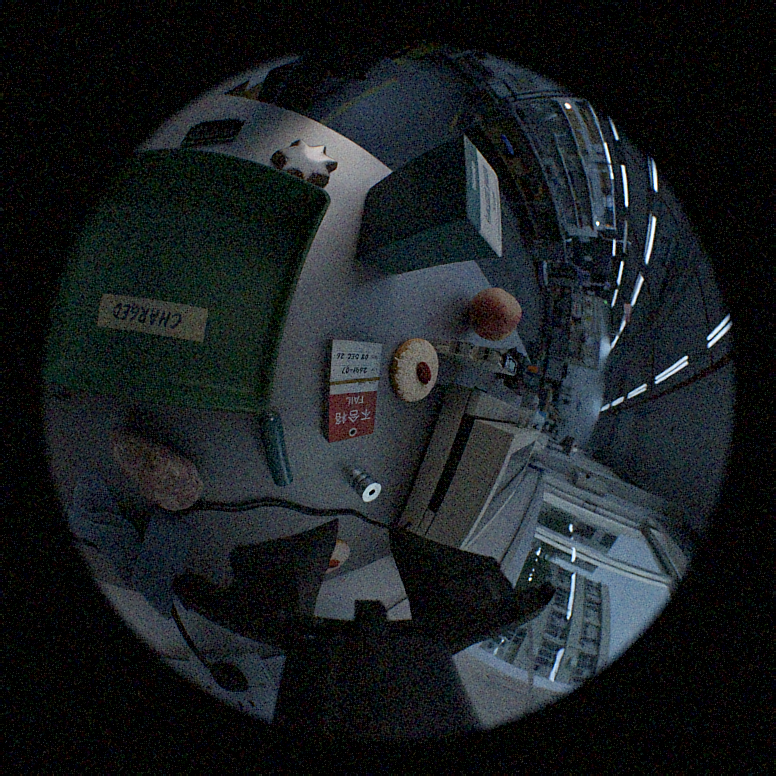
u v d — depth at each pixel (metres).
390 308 0.194
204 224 0.069
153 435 0.080
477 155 0.068
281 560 0.051
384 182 0.117
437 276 0.226
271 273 0.114
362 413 0.190
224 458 0.124
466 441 0.249
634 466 1.940
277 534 0.167
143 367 0.068
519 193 1.864
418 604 0.064
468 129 1.041
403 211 0.106
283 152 0.071
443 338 0.262
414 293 0.209
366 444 0.220
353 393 0.178
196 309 0.087
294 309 0.137
